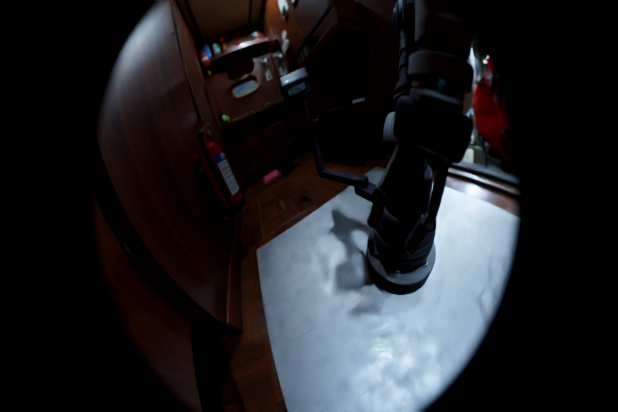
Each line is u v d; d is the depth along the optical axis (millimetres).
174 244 194
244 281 400
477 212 190
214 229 412
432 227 78
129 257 89
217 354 201
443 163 60
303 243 436
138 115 145
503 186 151
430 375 65
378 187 114
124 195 97
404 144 78
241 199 538
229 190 490
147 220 140
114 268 53
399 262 185
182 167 325
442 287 153
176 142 317
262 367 177
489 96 324
